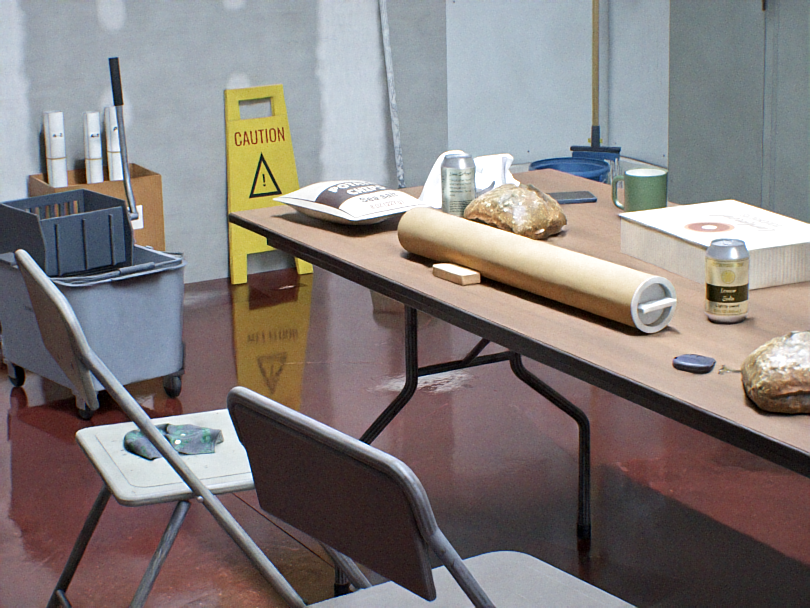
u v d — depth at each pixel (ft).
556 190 13.065
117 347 16.266
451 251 10.877
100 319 16.091
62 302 9.991
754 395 8.441
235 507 14.286
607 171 20.977
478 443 15.539
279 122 20.708
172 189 20.423
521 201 11.632
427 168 21.851
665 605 12.425
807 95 17.400
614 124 22.767
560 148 22.634
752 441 8.239
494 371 17.411
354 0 20.959
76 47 19.582
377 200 11.999
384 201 12.007
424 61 21.535
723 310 9.779
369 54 21.188
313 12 20.758
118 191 19.187
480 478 14.762
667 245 10.854
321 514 8.212
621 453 15.232
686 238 10.660
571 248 11.454
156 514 14.183
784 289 10.441
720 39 18.381
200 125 20.417
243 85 20.553
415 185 21.824
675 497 14.278
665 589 12.669
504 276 10.496
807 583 12.705
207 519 14.064
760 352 8.551
